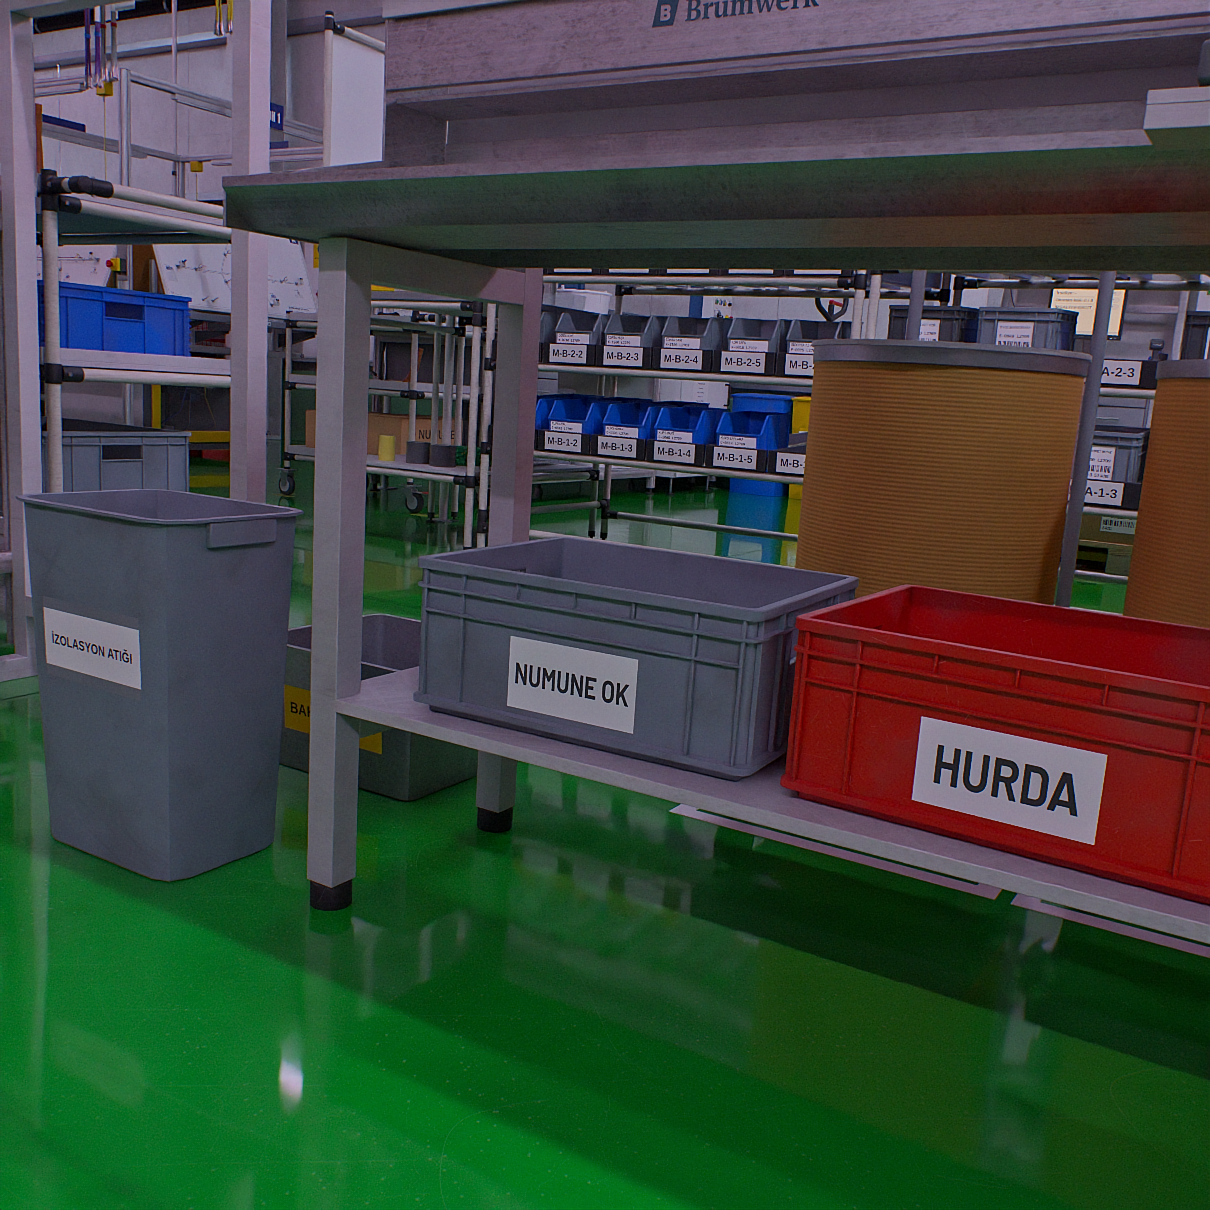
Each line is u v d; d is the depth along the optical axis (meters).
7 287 2.140
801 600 1.160
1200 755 0.888
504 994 1.205
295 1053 1.077
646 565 1.449
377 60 4.422
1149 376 2.895
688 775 1.132
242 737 1.456
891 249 1.190
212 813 1.437
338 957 1.258
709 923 1.397
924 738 1.006
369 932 1.319
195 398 7.766
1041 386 1.634
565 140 1.372
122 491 1.568
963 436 1.630
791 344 3.378
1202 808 0.892
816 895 1.496
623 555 1.463
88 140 8.058
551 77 1.256
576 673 1.184
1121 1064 1.149
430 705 1.293
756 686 1.096
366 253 1.250
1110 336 6.531
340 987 1.197
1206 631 1.131
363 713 1.294
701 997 1.224
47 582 1.431
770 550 4.883
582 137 1.359
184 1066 1.046
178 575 1.332
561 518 5.555
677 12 1.162
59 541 1.405
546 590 1.189
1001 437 1.632
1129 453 2.953
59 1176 0.896
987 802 0.982
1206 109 0.679
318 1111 0.995
